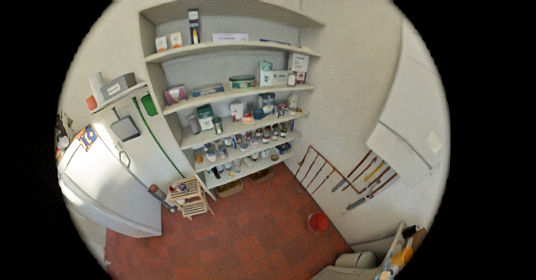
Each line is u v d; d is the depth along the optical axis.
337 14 0.379
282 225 1.135
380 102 0.441
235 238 1.023
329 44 0.598
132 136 0.675
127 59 0.375
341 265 0.521
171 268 0.592
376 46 0.299
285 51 0.794
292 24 0.666
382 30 0.192
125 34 0.248
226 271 0.703
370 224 0.555
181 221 1.111
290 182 1.612
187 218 1.157
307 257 0.784
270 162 1.438
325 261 0.691
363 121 0.602
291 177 1.680
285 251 0.882
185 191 0.958
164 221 1.057
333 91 0.766
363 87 0.521
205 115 0.792
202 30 0.527
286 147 1.523
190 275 0.590
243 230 1.103
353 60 0.500
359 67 0.485
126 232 0.553
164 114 0.534
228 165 1.271
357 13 0.253
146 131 0.763
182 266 0.656
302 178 1.530
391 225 0.342
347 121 0.734
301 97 1.136
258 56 0.824
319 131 1.052
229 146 1.145
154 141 0.854
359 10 0.224
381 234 0.408
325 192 1.138
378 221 0.480
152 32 0.334
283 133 1.220
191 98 0.651
